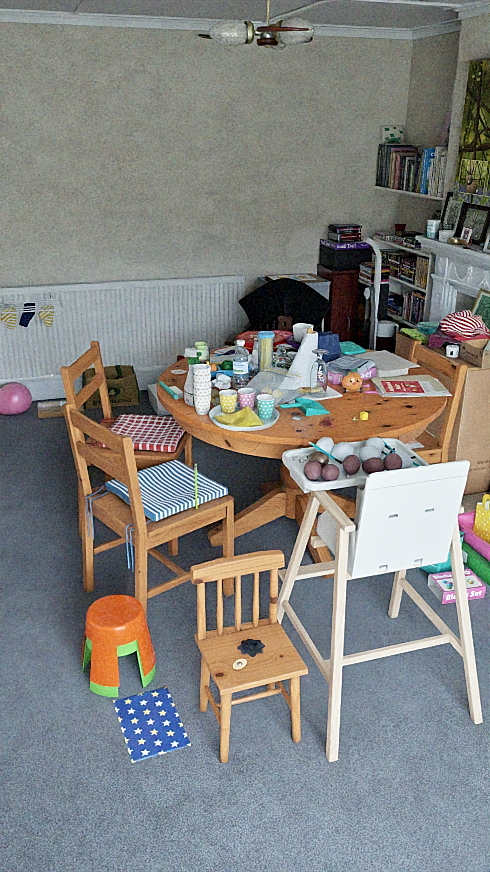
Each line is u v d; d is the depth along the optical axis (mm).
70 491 3871
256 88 4791
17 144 4491
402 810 2093
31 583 3102
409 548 2212
